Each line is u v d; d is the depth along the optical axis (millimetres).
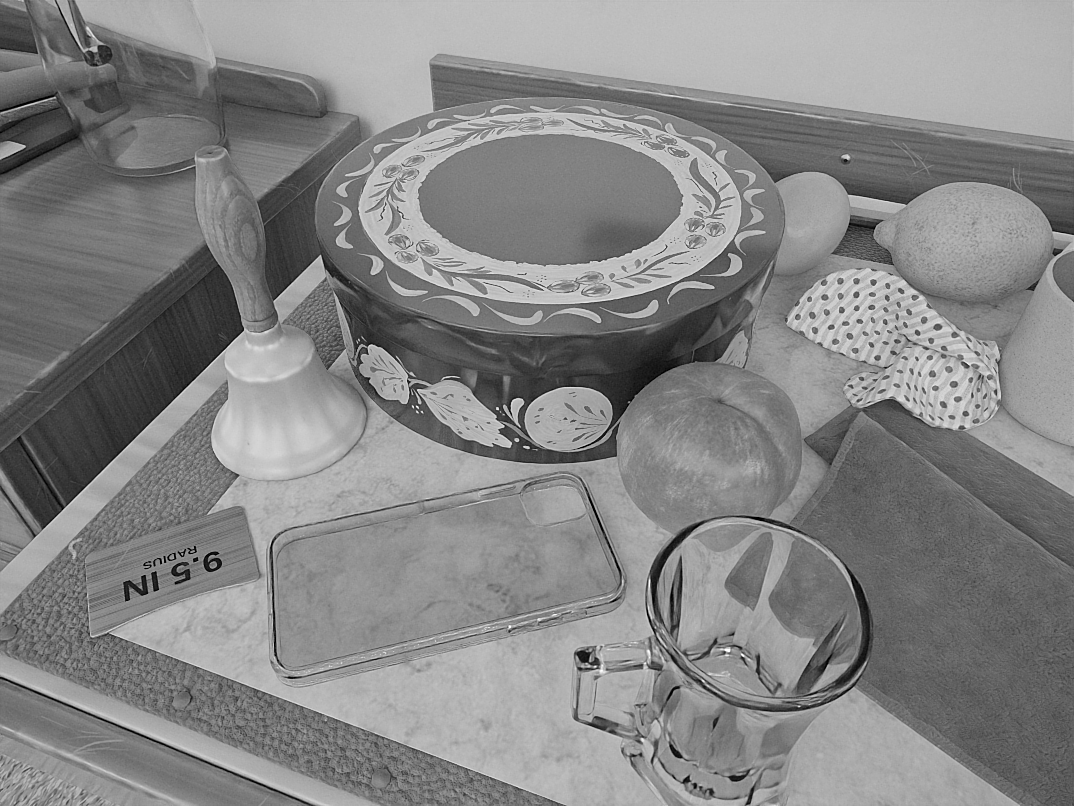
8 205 600
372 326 392
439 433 419
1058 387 403
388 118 728
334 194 444
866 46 556
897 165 582
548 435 400
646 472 344
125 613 349
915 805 293
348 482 406
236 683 328
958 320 505
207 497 400
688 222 422
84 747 314
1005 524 364
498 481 407
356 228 418
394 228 417
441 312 365
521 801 294
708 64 601
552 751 307
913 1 529
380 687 326
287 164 649
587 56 628
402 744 310
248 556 371
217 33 731
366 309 388
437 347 372
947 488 376
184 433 433
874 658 333
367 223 421
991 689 323
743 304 392
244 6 703
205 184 327
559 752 307
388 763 304
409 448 423
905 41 546
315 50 708
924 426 433
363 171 463
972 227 472
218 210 332
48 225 579
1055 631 331
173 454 421
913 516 376
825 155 595
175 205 601
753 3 563
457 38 655
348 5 669
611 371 371
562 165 469
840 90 581
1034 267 475
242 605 354
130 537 382
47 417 485
